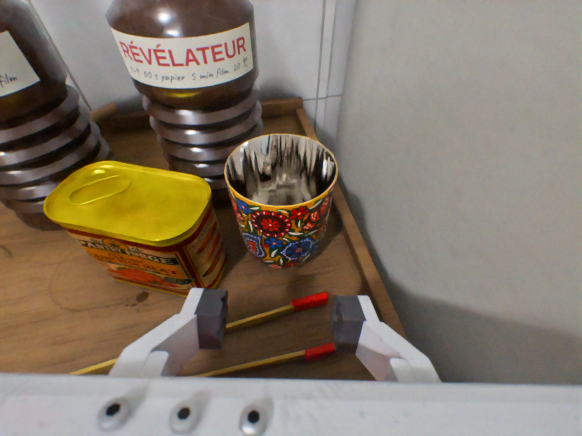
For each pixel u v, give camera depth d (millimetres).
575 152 139
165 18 168
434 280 269
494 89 176
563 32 136
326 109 438
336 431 64
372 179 367
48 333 208
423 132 251
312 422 65
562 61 138
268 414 65
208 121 216
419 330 309
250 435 60
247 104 231
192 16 171
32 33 191
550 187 153
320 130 460
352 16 349
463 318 237
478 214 204
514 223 177
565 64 137
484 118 187
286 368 196
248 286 235
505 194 180
